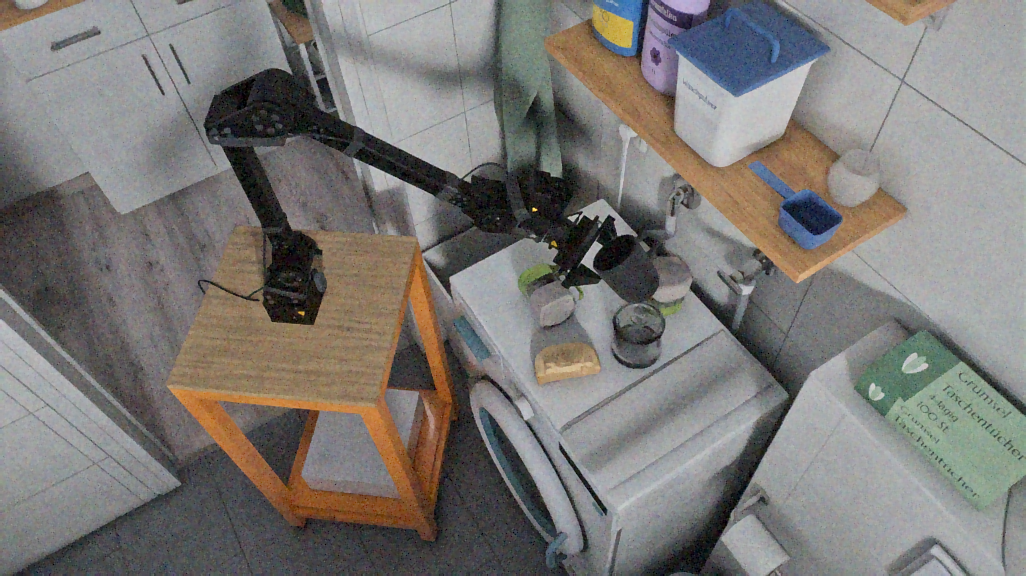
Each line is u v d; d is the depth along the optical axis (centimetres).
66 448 187.8
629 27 118.2
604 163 173.9
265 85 108.9
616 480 130.5
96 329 259.9
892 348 110.6
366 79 159.8
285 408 238.1
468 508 216.6
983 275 95.8
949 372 100.9
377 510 202.2
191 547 213.6
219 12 252.2
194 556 212.1
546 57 157.5
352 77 157.5
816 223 100.2
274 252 138.3
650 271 127.3
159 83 257.8
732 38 99.8
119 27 237.9
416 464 209.4
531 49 154.4
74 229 288.0
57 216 292.5
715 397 137.7
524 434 156.6
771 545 134.3
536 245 163.6
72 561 212.7
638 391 141.4
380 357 147.3
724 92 96.4
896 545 110.4
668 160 110.8
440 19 159.9
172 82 260.3
